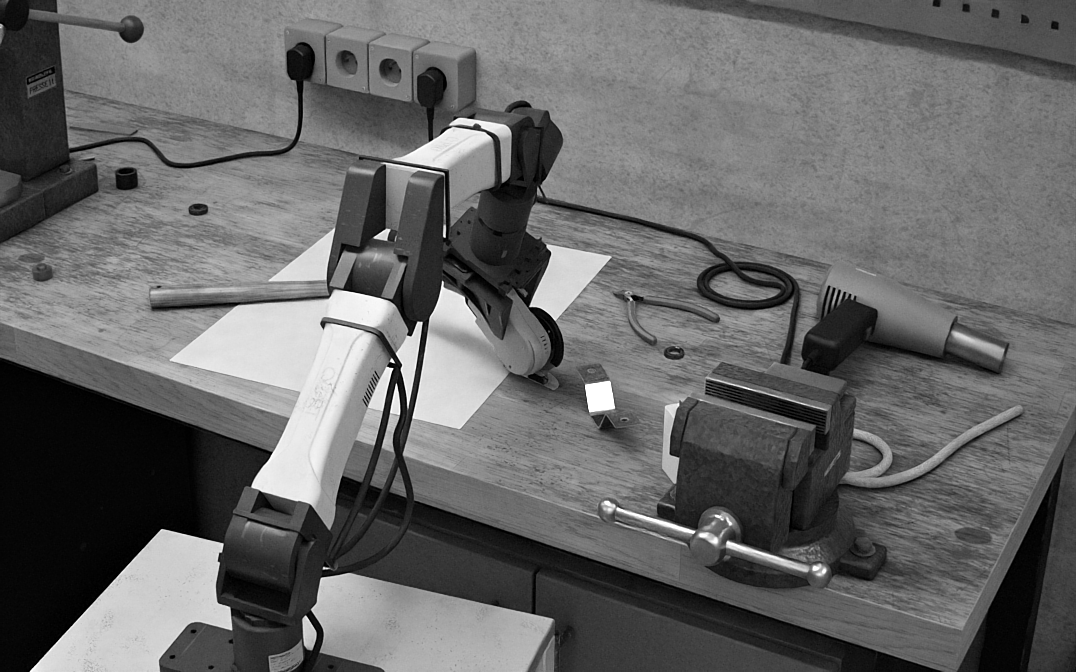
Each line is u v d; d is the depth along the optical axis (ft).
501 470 5.932
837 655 5.638
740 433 5.042
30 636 8.589
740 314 7.021
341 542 4.912
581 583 6.010
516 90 7.968
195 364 6.571
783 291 7.168
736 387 5.264
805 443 4.991
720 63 7.398
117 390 6.655
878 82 7.064
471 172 5.461
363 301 5.043
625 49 7.605
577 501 5.765
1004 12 6.623
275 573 4.708
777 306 7.091
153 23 8.937
